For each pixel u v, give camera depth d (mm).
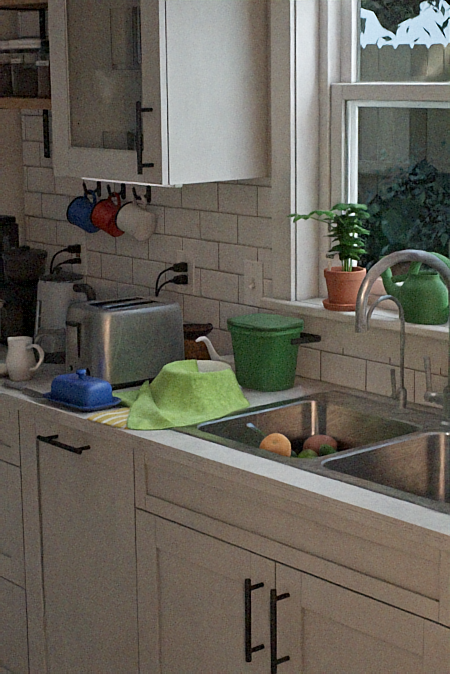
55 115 3548
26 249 3852
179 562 2929
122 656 3128
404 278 3159
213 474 2788
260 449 2794
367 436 3090
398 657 2464
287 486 2574
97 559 3169
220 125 3334
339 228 3275
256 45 3373
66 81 3494
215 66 3300
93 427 3042
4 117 4231
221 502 2793
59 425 3203
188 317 3762
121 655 3131
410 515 2383
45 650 3395
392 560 2443
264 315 3385
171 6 3193
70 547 3251
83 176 3489
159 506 2944
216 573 2836
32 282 3916
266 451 2779
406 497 2469
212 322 3687
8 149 4255
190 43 3242
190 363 3271
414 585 2410
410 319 3114
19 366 3425
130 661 3106
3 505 3465
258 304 3526
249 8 3343
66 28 3468
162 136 3228
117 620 3139
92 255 4072
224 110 3336
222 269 3626
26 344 3428
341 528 2521
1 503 3472
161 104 3214
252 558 2728
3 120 4230
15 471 3383
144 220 3776
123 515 3051
